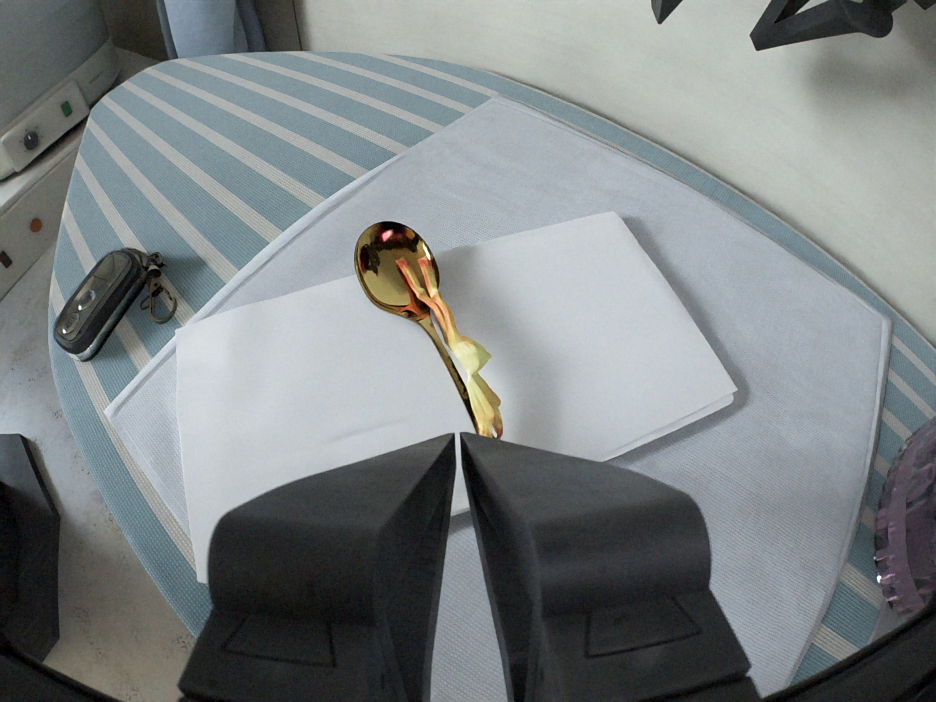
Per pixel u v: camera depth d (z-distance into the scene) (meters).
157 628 0.188
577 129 0.255
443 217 0.212
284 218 0.214
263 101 0.279
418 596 0.078
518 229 0.209
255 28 0.442
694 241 0.210
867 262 0.220
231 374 0.164
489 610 0.129
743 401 0.165
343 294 0.184
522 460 0.079
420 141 0.246
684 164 0.245
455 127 0.252
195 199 0.224
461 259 0.194
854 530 0.134
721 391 0.162
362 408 0.159
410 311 0.175
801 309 0.191
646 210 0.220
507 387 0.164
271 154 0.243
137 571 0.204
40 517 0.202
